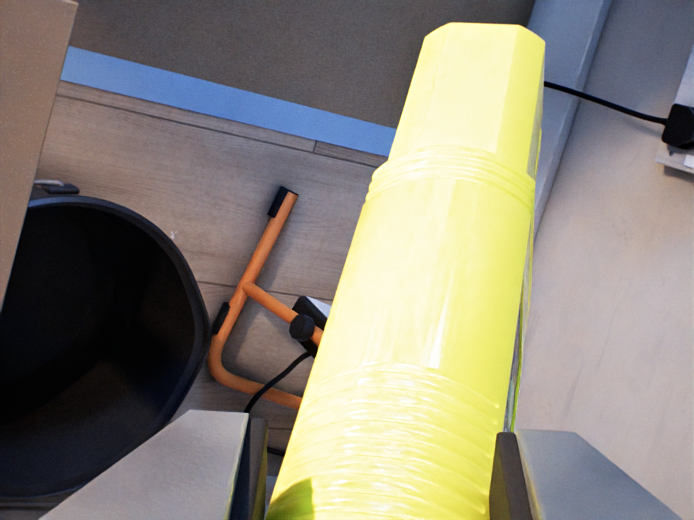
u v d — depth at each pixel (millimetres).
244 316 1533
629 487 111
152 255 1230
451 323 139
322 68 1486
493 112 177
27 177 530
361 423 127
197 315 1230
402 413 128
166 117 1393
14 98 517
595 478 112
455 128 175
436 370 133
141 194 1404
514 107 179
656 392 1404
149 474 107
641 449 1409
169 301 1258
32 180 532
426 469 123
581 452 117
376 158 1572
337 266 1590
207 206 1457
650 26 1490
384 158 1579
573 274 1534
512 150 171
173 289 1238
